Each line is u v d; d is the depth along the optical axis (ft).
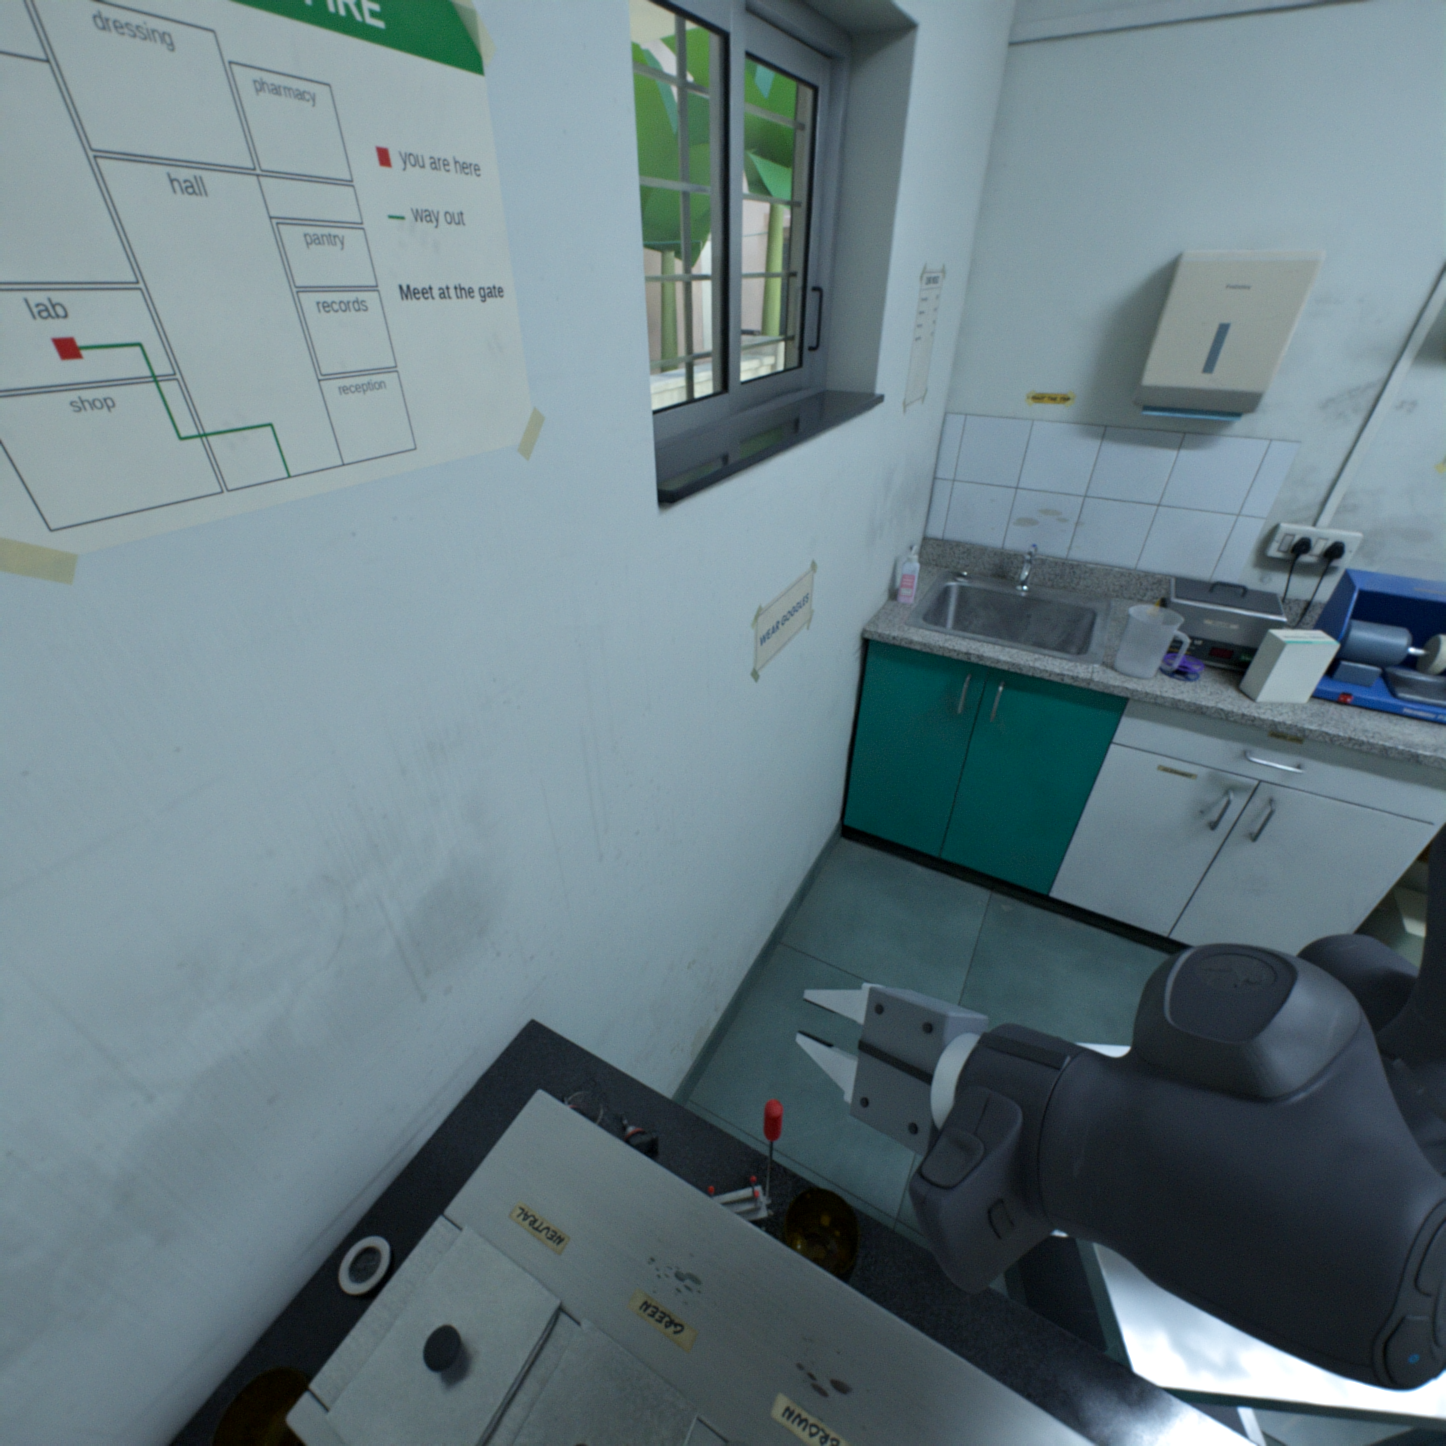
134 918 1.535
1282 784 5.430
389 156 1.558
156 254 1.250
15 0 1.027
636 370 2.537
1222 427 5.988
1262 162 5.097
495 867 2.621
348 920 2.069
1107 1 5.069
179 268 1.284
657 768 3.581
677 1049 5.154
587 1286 1.827
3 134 1.053
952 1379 1.671
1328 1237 0.795
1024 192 5.840
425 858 2.280
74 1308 1.662
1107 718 5.848
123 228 1.201
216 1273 2.003
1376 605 5.512
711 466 3.188
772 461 3.770
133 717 1.425
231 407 1.422
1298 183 5.063
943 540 7.649
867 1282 2.320
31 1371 1.613
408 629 1.967
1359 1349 0.766
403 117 1.561
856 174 4.368
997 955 6.832
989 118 5.546
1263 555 6.309
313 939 1.976
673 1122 2.755
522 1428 1.581
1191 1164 0.908
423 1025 2.508
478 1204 1.988
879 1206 5.019
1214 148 5.179
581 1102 2.823
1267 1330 0.831
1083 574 7.078
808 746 6.006
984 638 6.276
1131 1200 0.940
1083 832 6.518
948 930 7.092
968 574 7.554
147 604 1.391
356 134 1.486
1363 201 4.955
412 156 1.603
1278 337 5.228
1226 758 5.538
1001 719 6.339
